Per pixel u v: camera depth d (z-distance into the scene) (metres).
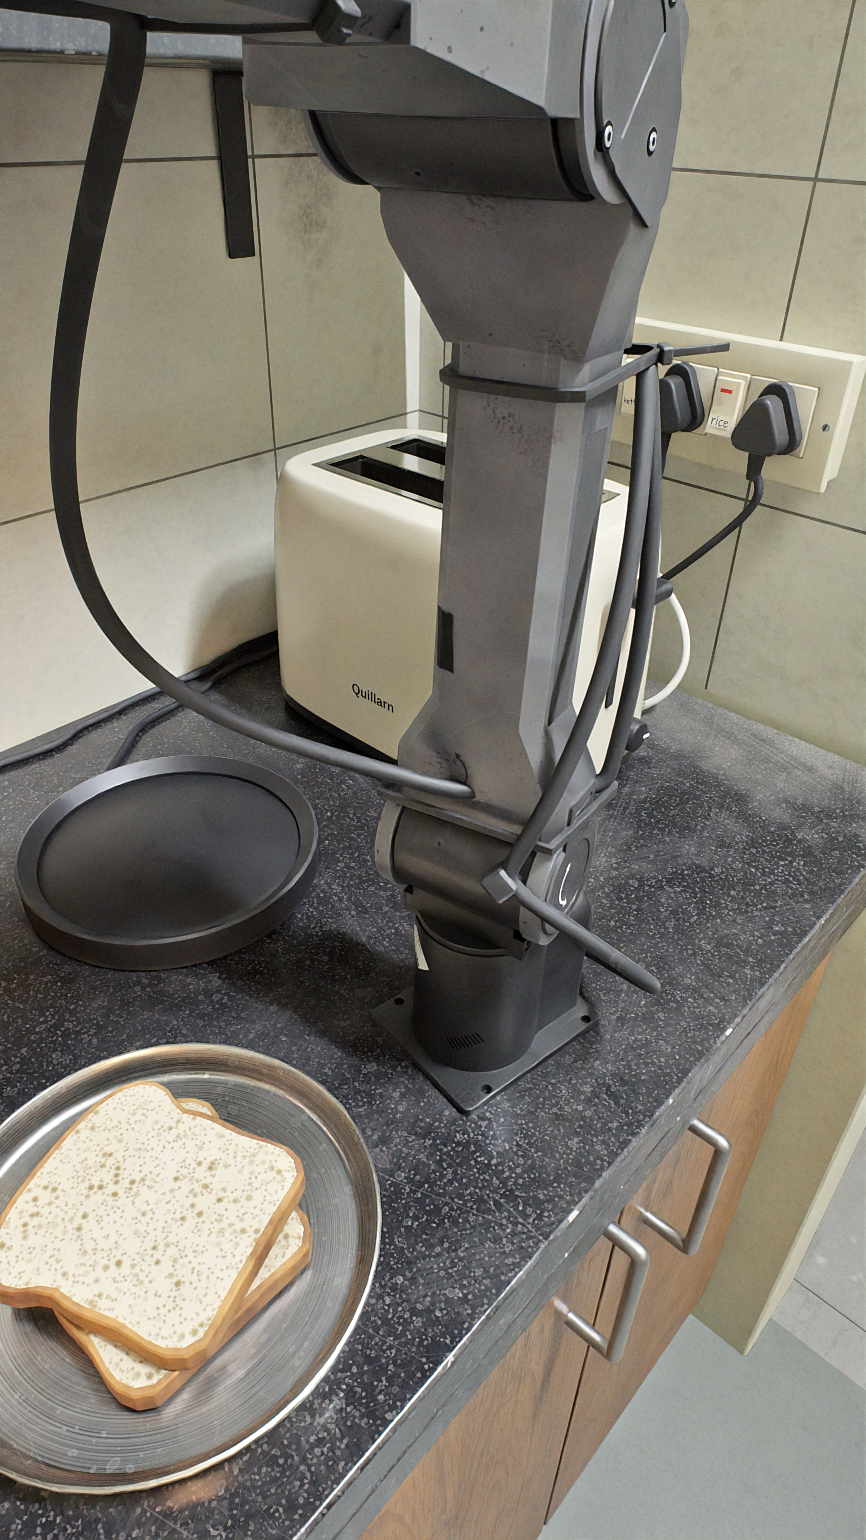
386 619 0.618
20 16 0.329
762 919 0.574
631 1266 0.529
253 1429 0.348
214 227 0.662
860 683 0.701
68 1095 0.453
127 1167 0.404
